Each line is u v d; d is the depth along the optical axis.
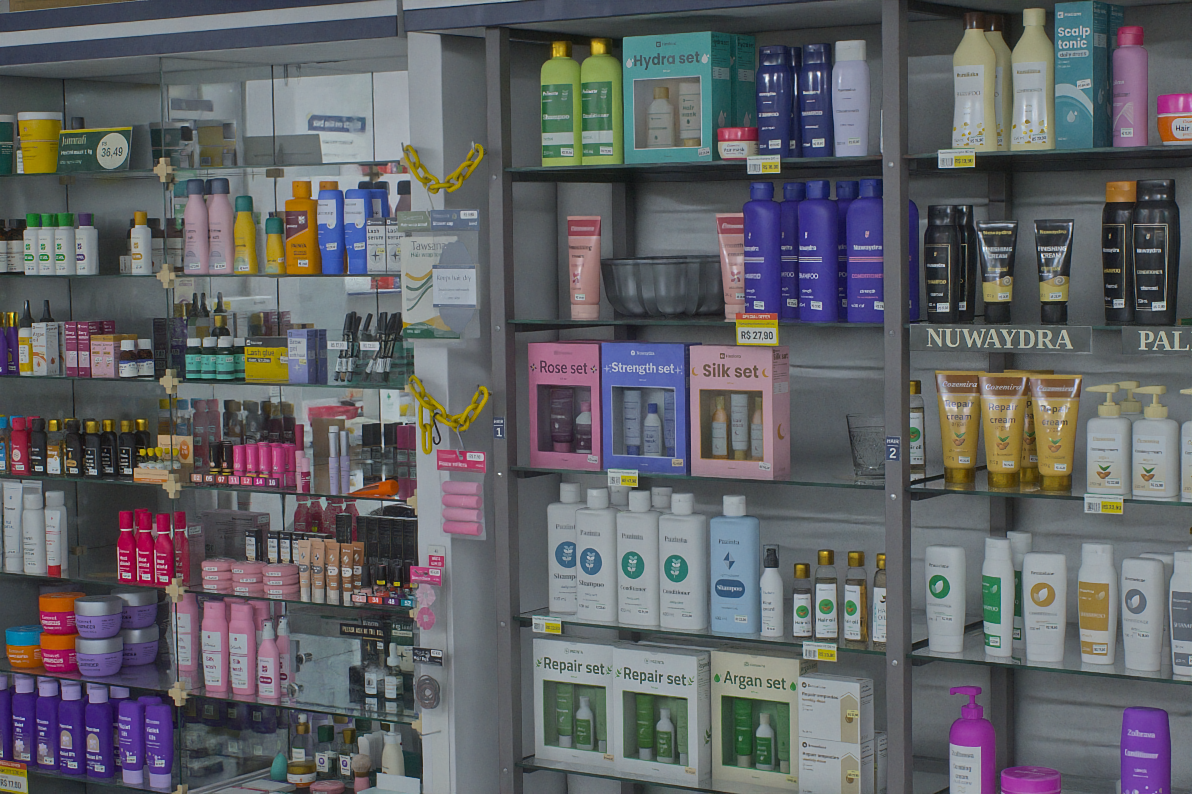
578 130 3.952
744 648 3.916
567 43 3.952
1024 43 3.495
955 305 3.585
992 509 3.924
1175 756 3.816
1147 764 3.474
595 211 4.369
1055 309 3.527
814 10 3.764
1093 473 3.478
